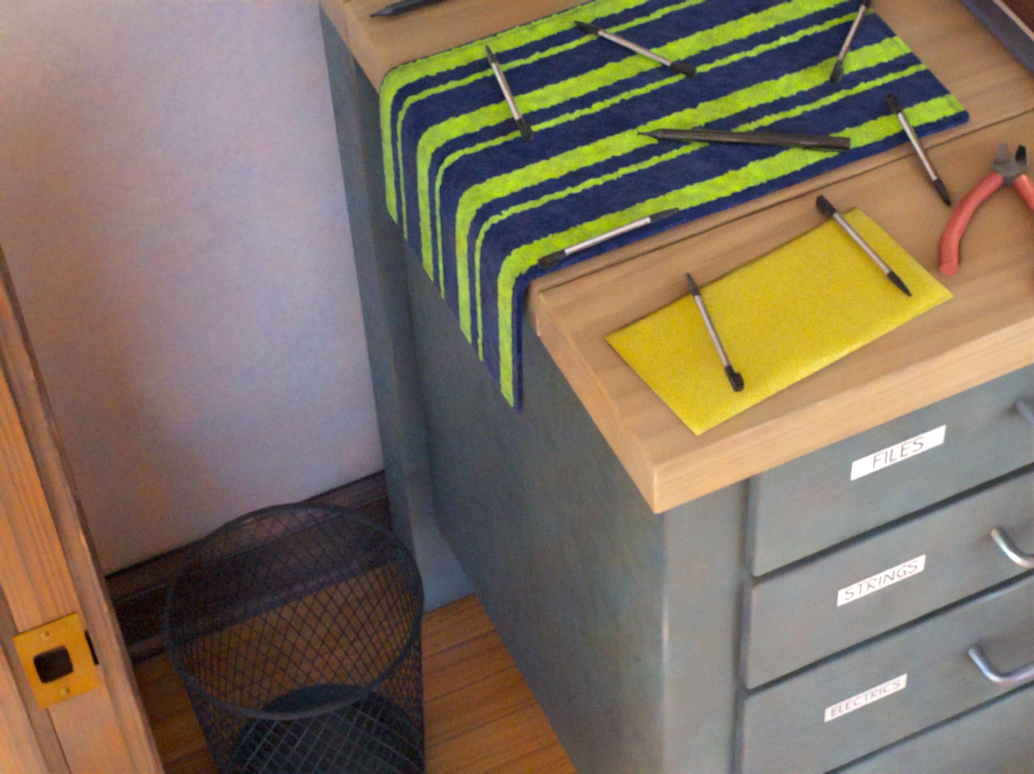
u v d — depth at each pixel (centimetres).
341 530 230.1
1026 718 180.3
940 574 157.5
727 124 148.3
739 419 131.6
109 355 200.6
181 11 177.6
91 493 212.2
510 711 222.8
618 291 139.1
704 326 136.6
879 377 133.4
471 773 218.2
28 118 178.3
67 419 203.9
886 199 143.6
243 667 227.8
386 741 198.9
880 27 154.3
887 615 158.2
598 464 159.0
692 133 146.6
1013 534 158.1
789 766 167.8
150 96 182.2
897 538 151.4
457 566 227.9
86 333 197.4
